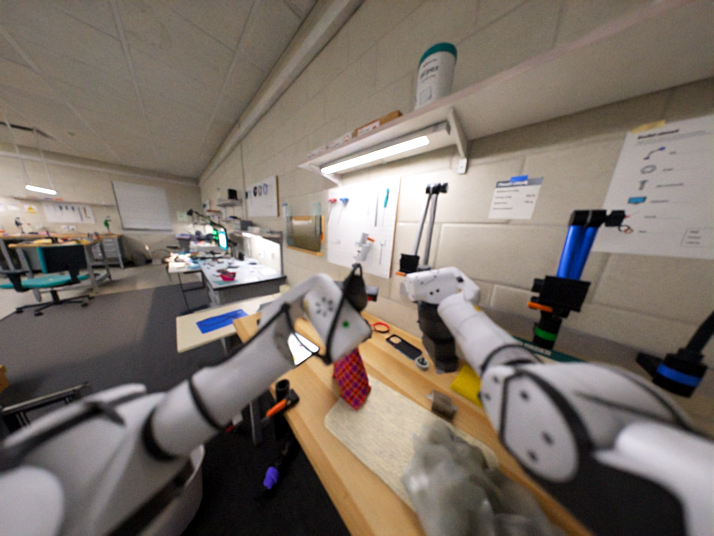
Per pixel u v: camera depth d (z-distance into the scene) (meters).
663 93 0.353
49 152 3.715
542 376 0.155
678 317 0.371
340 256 1.088
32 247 2.448
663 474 0.102
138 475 0.148
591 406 0.135
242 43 1.249
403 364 0.638
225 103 1.888
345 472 0.347
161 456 0.165
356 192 0.929
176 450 0.167
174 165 4.209
